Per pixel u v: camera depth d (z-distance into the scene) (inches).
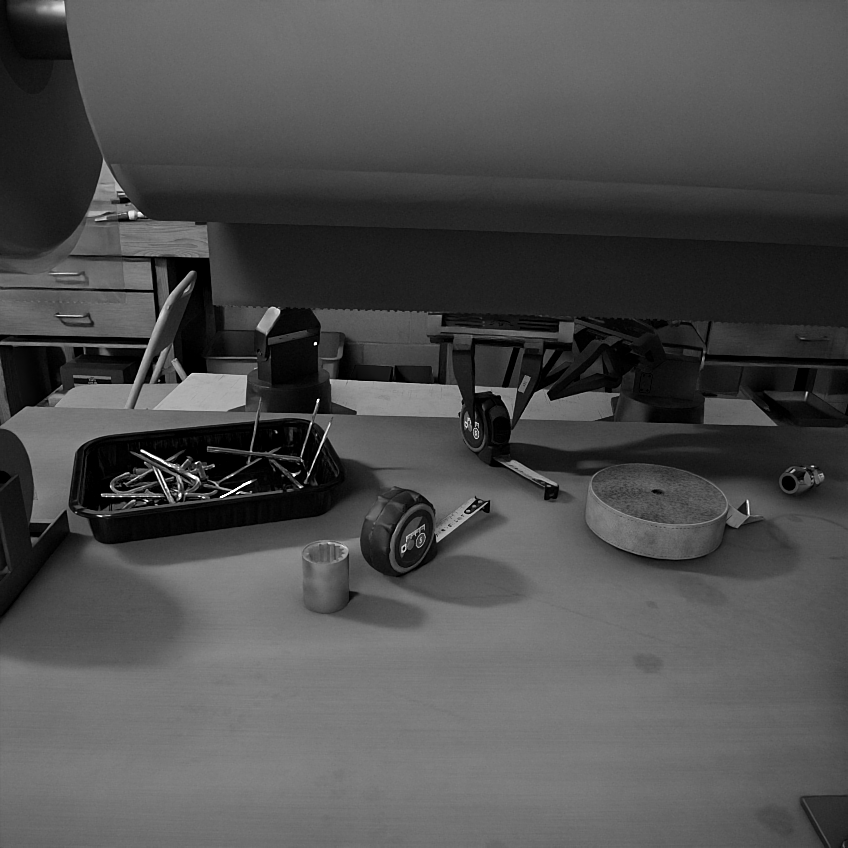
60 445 31.56
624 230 9.29
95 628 20.45
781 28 7.07
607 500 25.30
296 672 19.19
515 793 15.91
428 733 17.43
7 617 20.69
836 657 20.44
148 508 23.84
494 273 12.45
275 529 25.85
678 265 12.46
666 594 23.07
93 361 110.84
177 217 9.19
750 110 7.48
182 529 25.09
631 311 12.77
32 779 15.63
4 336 95.59
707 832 15.10
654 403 42.73
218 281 12.39
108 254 88.86
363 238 12.16
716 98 7.40
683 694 18.93
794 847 14.79
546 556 24.89
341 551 21.86
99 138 7.68
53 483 28.31
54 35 8.50
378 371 111.70
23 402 113.24
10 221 8.70
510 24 7.02
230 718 17.60
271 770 16.22
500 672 19.50
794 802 15.84
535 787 16.07
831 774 16.58
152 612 21.24
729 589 23.43
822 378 127.91
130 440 28.80
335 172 8.12
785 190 8.28
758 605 22.66
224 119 7.52
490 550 25.12
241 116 7.50
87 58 7.08
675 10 7.00
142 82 7.24
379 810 15.38
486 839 14.82
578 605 22.38
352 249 12.23
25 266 89.93
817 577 24.22
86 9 6.87
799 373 123.81
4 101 8.43
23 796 15.22
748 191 8.31
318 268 12.34
